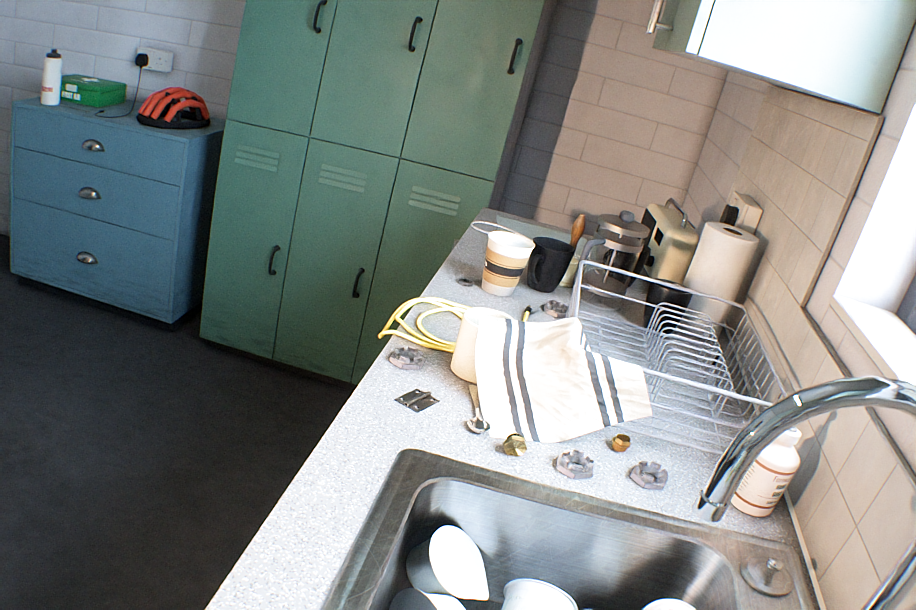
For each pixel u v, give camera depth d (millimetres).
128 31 2690
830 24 971
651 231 1736
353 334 2521
